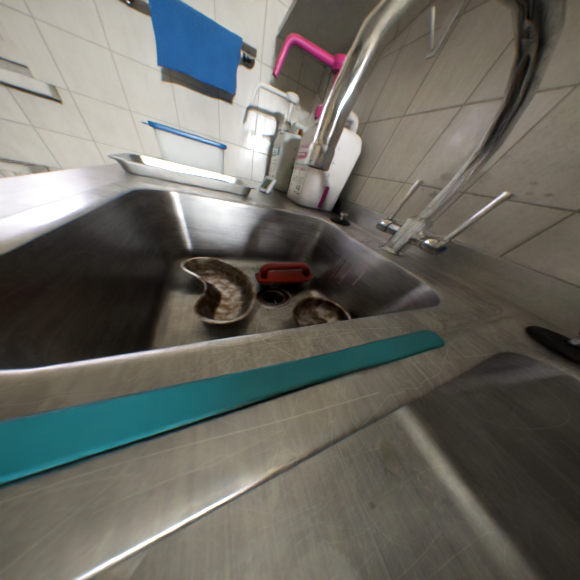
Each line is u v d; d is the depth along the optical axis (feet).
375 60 0.363
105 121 1.974
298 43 1.062
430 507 0.563
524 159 0.792
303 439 0.195
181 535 0.419
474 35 0.914
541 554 0.485
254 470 0.167
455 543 0.513
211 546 0.416
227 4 1.614
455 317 0.532
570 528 0.446
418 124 1.187
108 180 0.877
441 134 1.072
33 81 1.593
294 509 0.493
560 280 0.695
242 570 0.401
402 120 1.285
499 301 0.792
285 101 2.253
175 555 0.397
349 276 1.165
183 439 0.171
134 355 0.227
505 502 0.545
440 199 0.789
